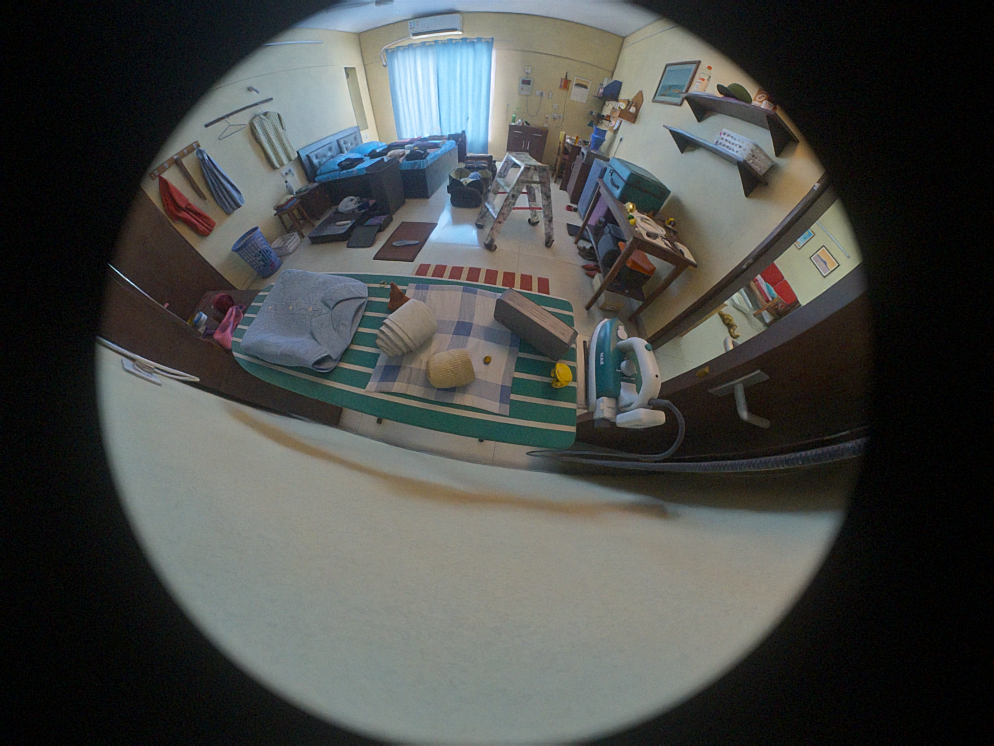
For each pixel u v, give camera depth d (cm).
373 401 34.5
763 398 19.6
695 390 26.7
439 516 20.6
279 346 31.8
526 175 115.4
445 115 223.9
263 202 130.2
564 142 204.9
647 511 25.9
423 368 37.6
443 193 226.3
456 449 106.6
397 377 36.6
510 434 33.7
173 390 15.9
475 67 140.2
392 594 6.8
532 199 167.4
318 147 156.4
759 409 22.6
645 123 99.8
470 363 32.9
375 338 39.7
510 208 140.0
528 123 225.1
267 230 152.2
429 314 34.5
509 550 14.6
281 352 31.3
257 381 52.5
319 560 7.2
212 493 6.3
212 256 96.0
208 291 54.0
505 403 35.8
